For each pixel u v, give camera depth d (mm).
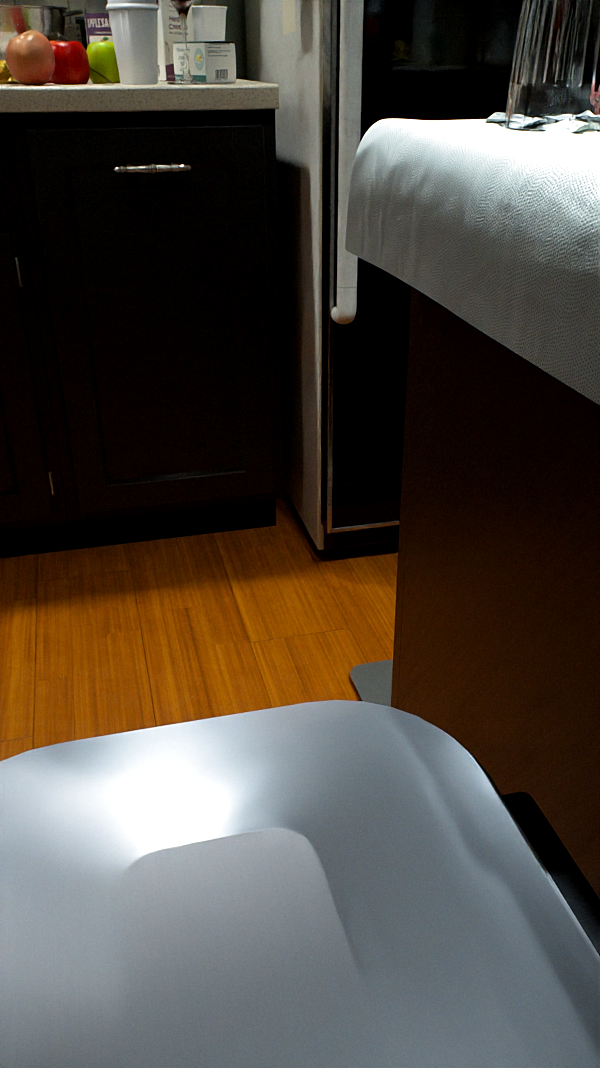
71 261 1642
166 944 367
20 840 418
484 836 425
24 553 1982
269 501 2068
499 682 606
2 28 1738
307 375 1841
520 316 427
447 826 427
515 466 544
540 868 415
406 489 745
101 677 1592
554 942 376
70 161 1570
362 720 499
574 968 366
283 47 1721
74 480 1854
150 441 1835
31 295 1672
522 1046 331
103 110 1534
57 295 1663
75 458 1812
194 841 414
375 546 2009
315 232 1651
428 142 543
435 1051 328
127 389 1775
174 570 1922
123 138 1573
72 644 1683
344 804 435
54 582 1882
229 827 421
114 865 402
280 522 2116
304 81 1606
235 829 420
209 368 1796
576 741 511
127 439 1822
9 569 1931
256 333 1784
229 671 1605
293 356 1945
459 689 680
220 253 1703
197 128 1594
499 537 578
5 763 476
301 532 2071
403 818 427
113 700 1535
